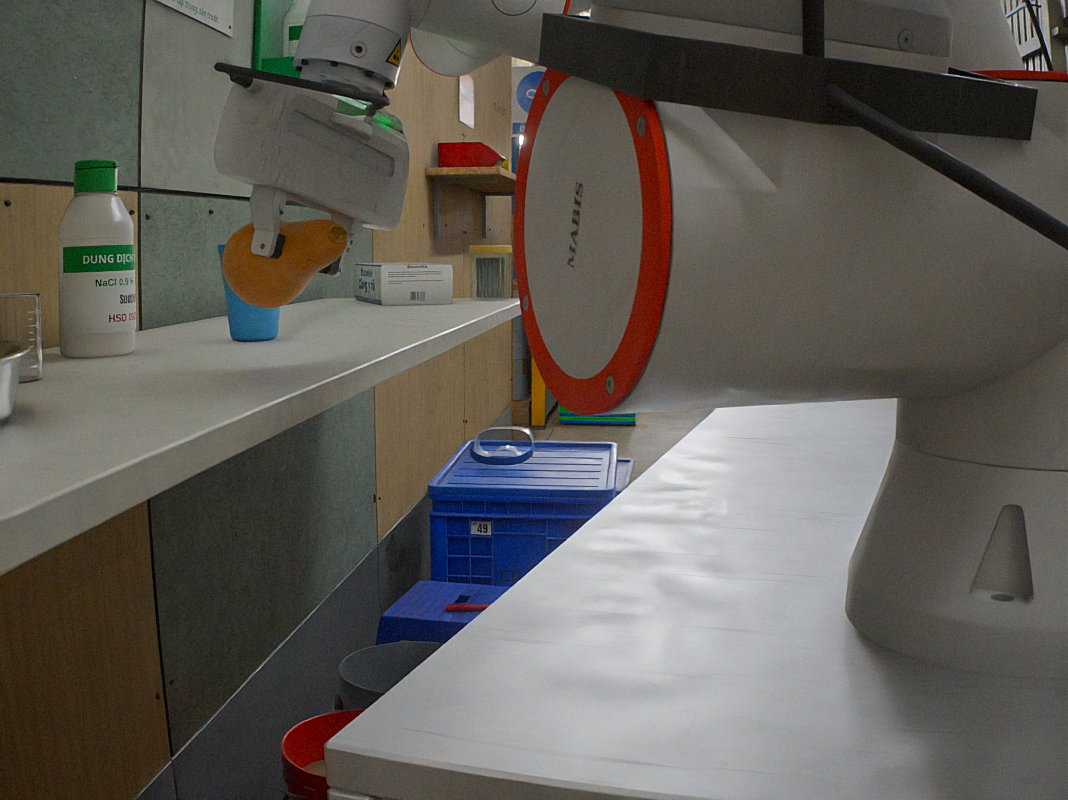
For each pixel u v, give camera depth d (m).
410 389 2.798
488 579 2.546
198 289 1.479
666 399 0.328
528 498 2.499
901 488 0.411
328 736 1.706
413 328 1.298
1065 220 0.338
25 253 1.034
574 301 0.346
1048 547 0.361
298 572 1.928
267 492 1.770
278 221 0.766
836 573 0.497
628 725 0.339
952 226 0.320
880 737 0.322
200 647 1.491
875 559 0.414
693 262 0.293
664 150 0.289
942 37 0.301
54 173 1.081
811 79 0.278
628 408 0.331
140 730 1.291
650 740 0.327
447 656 0.399
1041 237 0.334
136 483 0.500
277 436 1.816
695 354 0.310
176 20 1.351
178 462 0.548
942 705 0.342
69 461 0.493
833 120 0.284
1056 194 0.338
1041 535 0.362
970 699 0.345
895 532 0.407
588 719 0.344
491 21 0.810
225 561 1.590
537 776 0.304
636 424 6.171
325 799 1.496
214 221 1.525
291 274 0.790
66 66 1.084
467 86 3.478
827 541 0.552
